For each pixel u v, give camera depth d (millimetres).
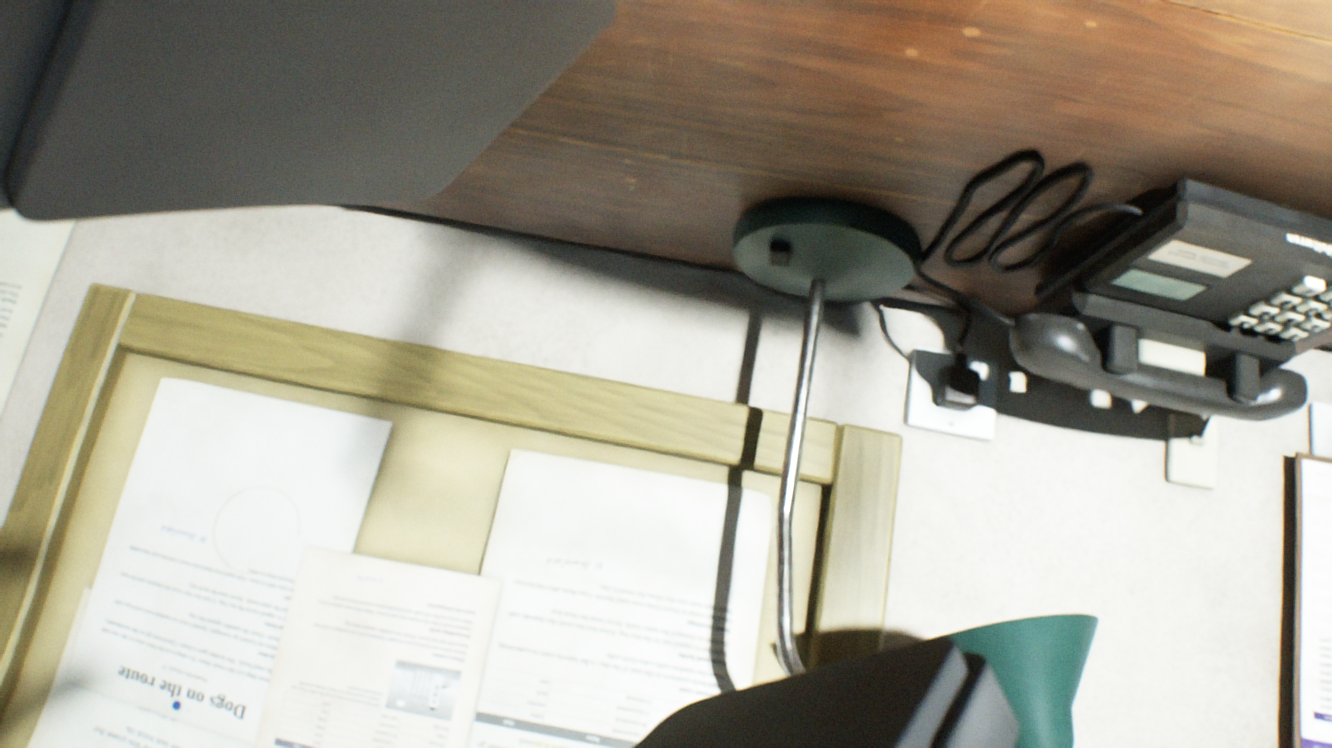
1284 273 556
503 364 807
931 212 664
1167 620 765
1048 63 480
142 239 893
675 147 644
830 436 783
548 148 683
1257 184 541
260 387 825
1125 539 789
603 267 880
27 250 887
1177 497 801
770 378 841
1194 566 780
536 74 69
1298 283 560
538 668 736
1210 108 483
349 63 55
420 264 882
